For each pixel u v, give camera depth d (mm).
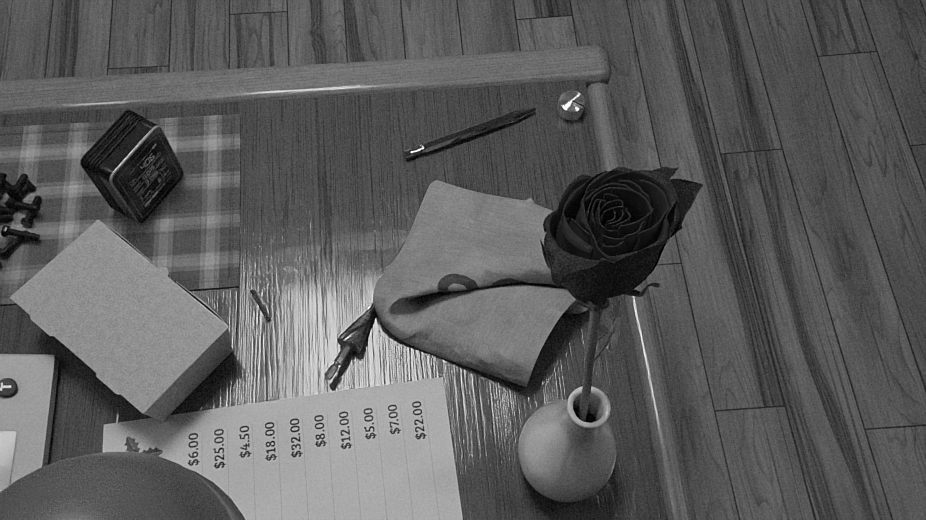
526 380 747
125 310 734
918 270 1633
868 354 1566
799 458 1489
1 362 748
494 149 871
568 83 904
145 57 1820
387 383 770
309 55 1827
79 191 844
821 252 1647
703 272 1629
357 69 908
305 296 804
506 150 870
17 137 868
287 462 741
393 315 776
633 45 1843
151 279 746
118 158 761
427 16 1872
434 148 863
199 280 807
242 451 745
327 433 751
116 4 1875
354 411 759
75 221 831
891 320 1593
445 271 770
